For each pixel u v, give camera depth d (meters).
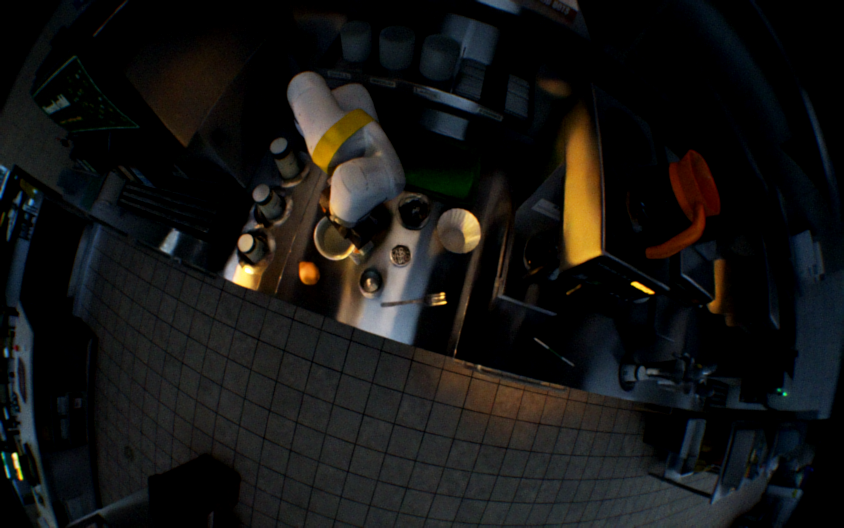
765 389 0.484
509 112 0.617
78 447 0.995
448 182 0.964
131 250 1.683
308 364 1.684
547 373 0.875
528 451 1.680
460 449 1.658
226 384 1.605
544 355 0.886
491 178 0.985
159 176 0.501
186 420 1.516
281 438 1.580
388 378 1.709
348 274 0.884
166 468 1.403
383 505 1.550
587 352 0.899
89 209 0.826
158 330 1.607
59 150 0.654
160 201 0.851
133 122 0.349
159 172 0.496
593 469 1.672
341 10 0.594
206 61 0.461
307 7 0.583
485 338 0.881
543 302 0.869
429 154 0.979
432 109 0.910
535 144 0.920
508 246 0.910
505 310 0.902
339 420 1.638
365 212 0.435
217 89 0.556
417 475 1.607
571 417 1.740
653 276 0.401
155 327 1.607
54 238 1.026
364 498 1.550
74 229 1.285
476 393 1.731
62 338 1.042
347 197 0.385
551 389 1.016
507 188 0.984
